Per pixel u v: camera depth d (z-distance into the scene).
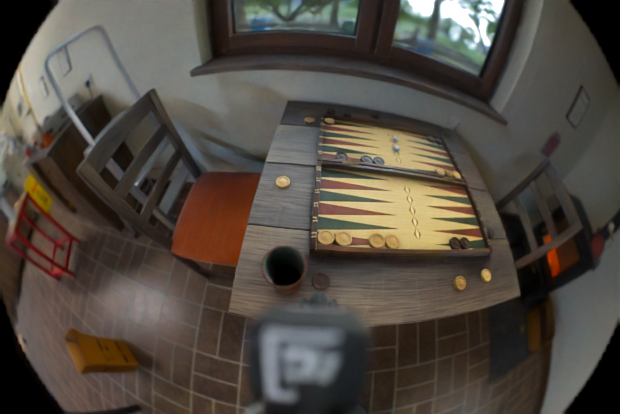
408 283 0.345
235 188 0.756
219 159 1.072
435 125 0.719
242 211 0.701
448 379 0.660
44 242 0.711
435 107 0.708
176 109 0.776
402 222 0.416
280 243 0.380
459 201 0.467
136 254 0.973
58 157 0.375
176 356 0.679
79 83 0.443
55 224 0.598
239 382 0.667
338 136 0.576
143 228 0.467
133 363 0.532
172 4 0.345
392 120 0.687
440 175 0.499
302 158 0.521
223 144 0.978
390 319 0.304
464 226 0.420
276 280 0.333
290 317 0.075
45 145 0.289
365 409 0.608
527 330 0.718
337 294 0.330
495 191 1.094
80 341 0.270
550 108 0.453
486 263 0.368
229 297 0.929
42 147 0.296
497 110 0.641
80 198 0.617
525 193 1.051
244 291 0.320
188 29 0.461
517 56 0.392
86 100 0.566
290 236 0.390
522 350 0.628
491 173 0.962
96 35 0.274
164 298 0.857
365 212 0.425
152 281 0.898
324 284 0.331
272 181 0.468
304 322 0.070
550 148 0.624
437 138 0.626
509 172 0.919
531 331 0.667
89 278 0.766
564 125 0.464
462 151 0.632
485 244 0.387
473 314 0.891
